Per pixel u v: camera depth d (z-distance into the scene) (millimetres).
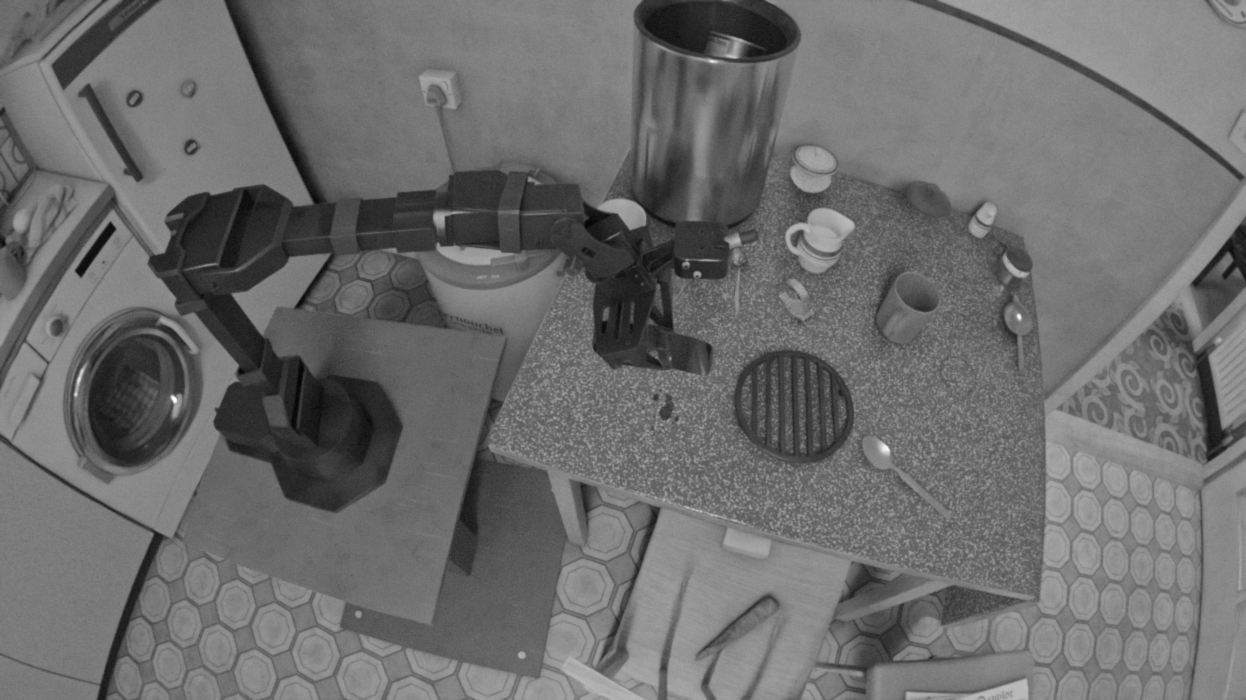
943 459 802
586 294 942
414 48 1193
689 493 779
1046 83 787
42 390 873
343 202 449
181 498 1422
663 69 758
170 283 393
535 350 888
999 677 864
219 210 424
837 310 935
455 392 834
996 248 1024
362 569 699
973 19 760
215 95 1131
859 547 739
